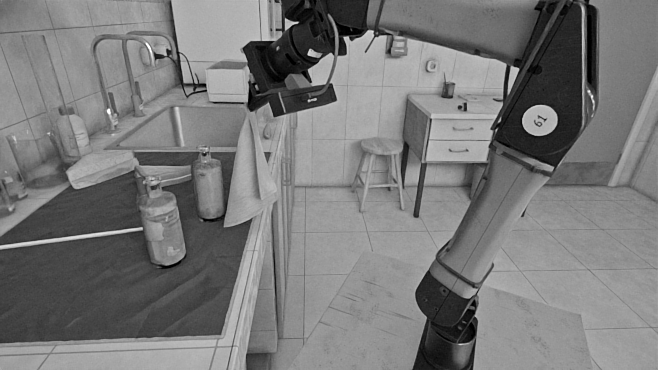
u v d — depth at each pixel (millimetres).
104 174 851
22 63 880
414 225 2348
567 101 281
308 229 2265
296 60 484
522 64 294
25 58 889
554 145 297
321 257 2012
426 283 454
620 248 2188
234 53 1846
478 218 380
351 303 600
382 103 2563
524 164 328
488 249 385
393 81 2499
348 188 2808
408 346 527
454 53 2444
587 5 310
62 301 511
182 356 438
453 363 471
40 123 938
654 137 2791
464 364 478
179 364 428
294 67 500
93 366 423
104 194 799
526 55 290
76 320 481
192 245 640
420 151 2256
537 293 1807
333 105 2546
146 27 1551
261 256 682
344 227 2299
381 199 2660
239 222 672
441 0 336
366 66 2442
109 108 1156
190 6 1739
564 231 2342
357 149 2707
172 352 443
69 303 508
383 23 380
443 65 2474
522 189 339
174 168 861
